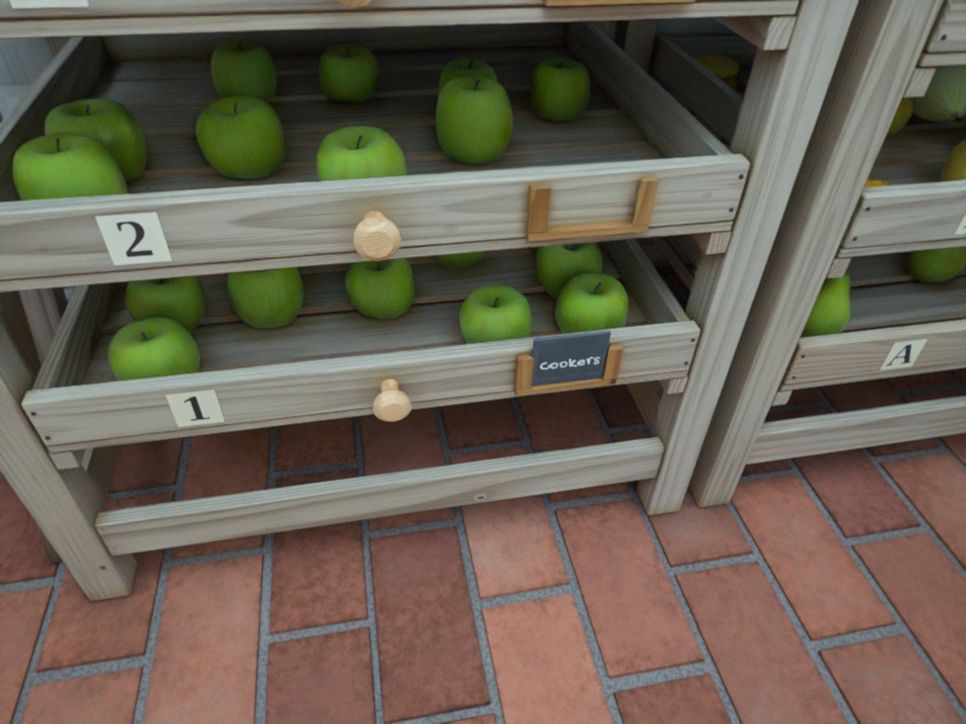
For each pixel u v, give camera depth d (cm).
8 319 72.2
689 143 61.7
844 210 59.9
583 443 95.5
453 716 68.2
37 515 65.4
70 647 72.1
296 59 86.3
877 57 50.9
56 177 49.5
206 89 78.0
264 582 78.6
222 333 72.3
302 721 67.2
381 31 87.5
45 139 52.1
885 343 72.7
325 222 51.0
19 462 60.6
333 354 70.4
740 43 97.7
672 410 75.5
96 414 58.6
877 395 104.3
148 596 76.7
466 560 81.4
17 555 80.2
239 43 71.7
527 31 91.0
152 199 47.8
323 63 73.5
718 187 55.7
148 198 47.9
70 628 73.7
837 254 63.6
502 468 75.5
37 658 71.5
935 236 63.9
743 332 72.3
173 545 73.1
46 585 77.7
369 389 62.8
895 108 54.1
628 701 69.4
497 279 81.1
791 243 62.6
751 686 70.8
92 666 71.0
